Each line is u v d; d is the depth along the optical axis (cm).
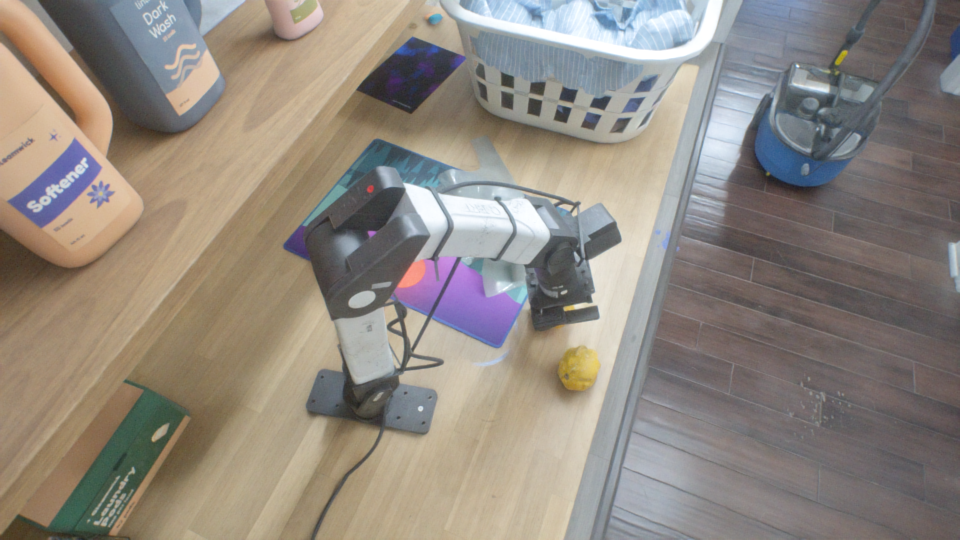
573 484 75.0
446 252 52.8
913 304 201.3
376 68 125.2
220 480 75.8
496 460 76.8
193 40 54.1
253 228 100.1
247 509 73.7
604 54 86.7
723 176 237.1
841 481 167.7
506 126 114.1
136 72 50.2
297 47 65.3
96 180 45.1
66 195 43.2
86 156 43.7
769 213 225.5
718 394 183.3
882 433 175.5
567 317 77.2
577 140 111.6
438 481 75.4
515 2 113.1
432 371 84.3
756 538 159.3
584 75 95.0
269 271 94.8
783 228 221.2
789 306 201.4
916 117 255.9
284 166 56.5
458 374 84.0
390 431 79.3
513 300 90.8
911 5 305.6
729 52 284.5
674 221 223.6
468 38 99.0
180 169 54.5
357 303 48.8
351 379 70.2
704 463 171.1
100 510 67.9
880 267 210.3
